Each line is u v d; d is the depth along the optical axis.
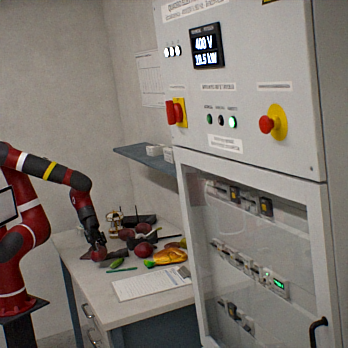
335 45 1.019
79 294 3.666
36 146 3.436
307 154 1.066
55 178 2.444
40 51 3.370
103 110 3.559
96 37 3.482
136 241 2.693
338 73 1.029
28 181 2.618
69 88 3.463
